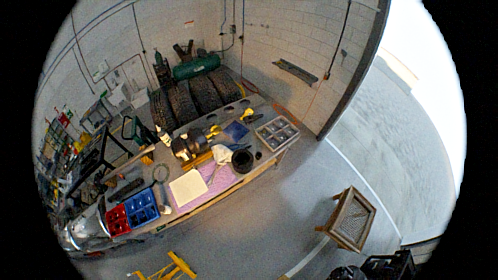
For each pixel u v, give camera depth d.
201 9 2.264
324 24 1.055
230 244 1.211
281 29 1.666
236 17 2.268
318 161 1.961
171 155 0.969
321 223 1.341
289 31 1.577
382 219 1.102
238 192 1.492
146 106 2.767
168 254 0.975
